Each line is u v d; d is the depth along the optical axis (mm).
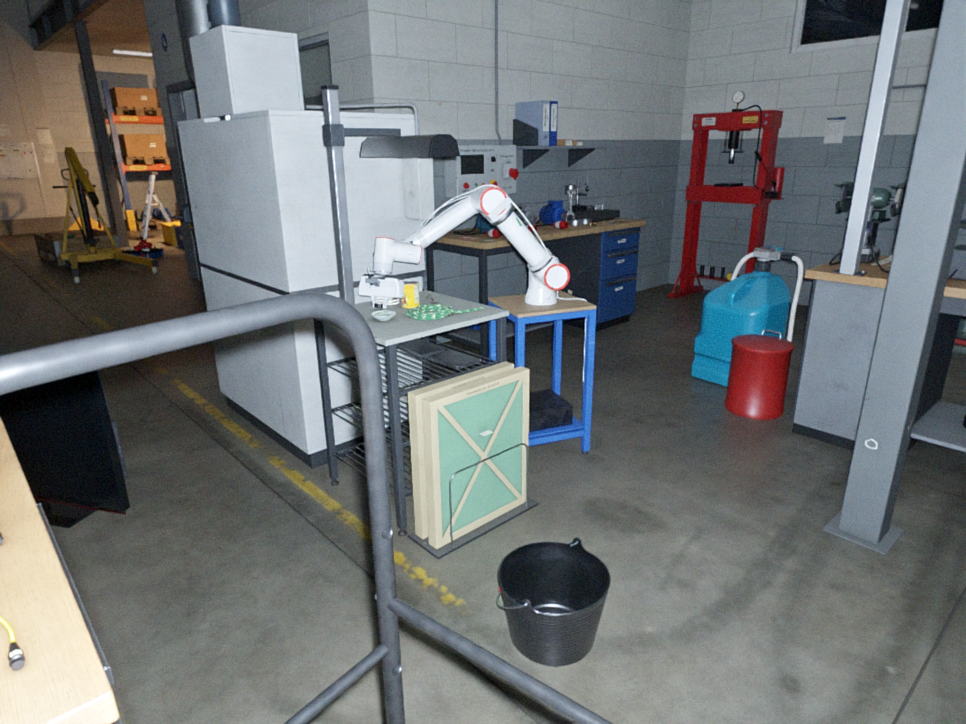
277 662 1811
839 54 5168
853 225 2761
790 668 1768
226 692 1713
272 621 1971
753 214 5577
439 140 2146
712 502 2601
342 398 2919
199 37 2716
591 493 2681
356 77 4046
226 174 2837
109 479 2438
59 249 8422
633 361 4344
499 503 2495
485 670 1774
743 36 5696
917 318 2044
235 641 1892
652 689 1705
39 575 833
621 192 5915
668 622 1945
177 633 1926
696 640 1873
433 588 2110
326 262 2701
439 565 2227
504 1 4470
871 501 2282
